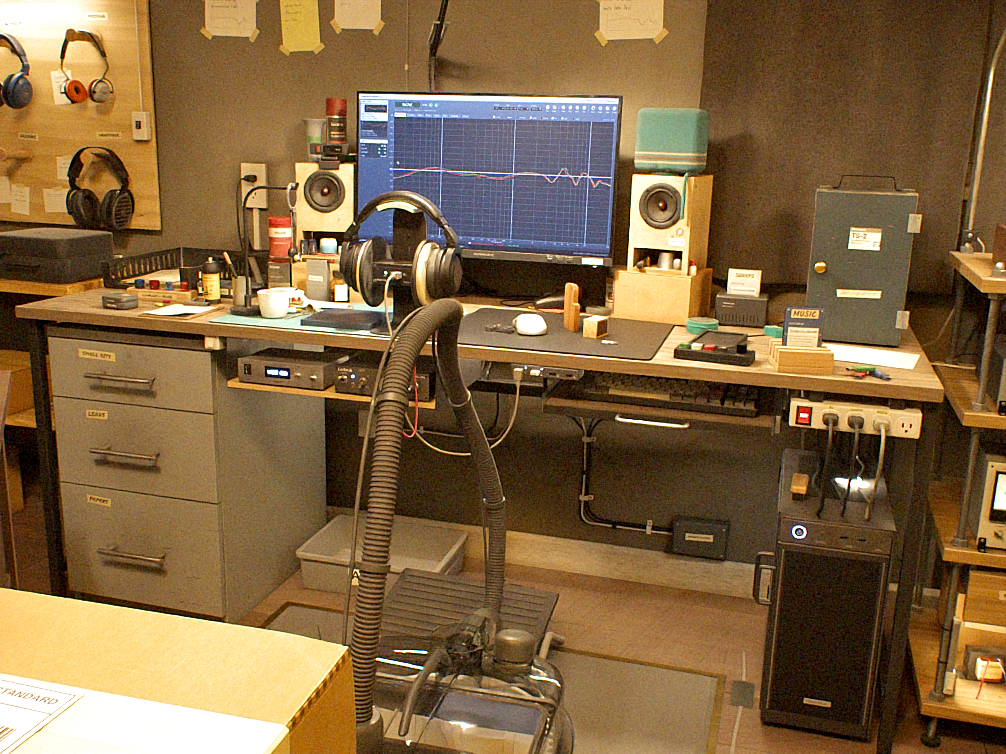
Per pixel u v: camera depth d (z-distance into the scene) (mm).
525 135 2196
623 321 2201
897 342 2004
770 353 1864
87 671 345
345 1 2513
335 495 2849
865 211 1970
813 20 2187
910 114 2196
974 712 1899
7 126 2840
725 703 2085
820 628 1914
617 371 1853
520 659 1502
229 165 2708
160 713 321
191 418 2200
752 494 2507
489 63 2448
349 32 2529
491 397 2646
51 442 2322
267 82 2622
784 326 1808
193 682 340
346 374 2025
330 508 2855
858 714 1931
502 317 2209
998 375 1804
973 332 2277
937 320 2293
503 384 2553
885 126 2207
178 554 2295
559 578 2645
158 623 379
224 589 2298
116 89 2716
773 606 1932
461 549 2655
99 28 2688
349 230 2025
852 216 1980
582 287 2509
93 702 326
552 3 2373
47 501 2344
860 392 1739
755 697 2111
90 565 2376
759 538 2528
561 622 2410
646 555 2613
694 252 2202
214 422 2191
